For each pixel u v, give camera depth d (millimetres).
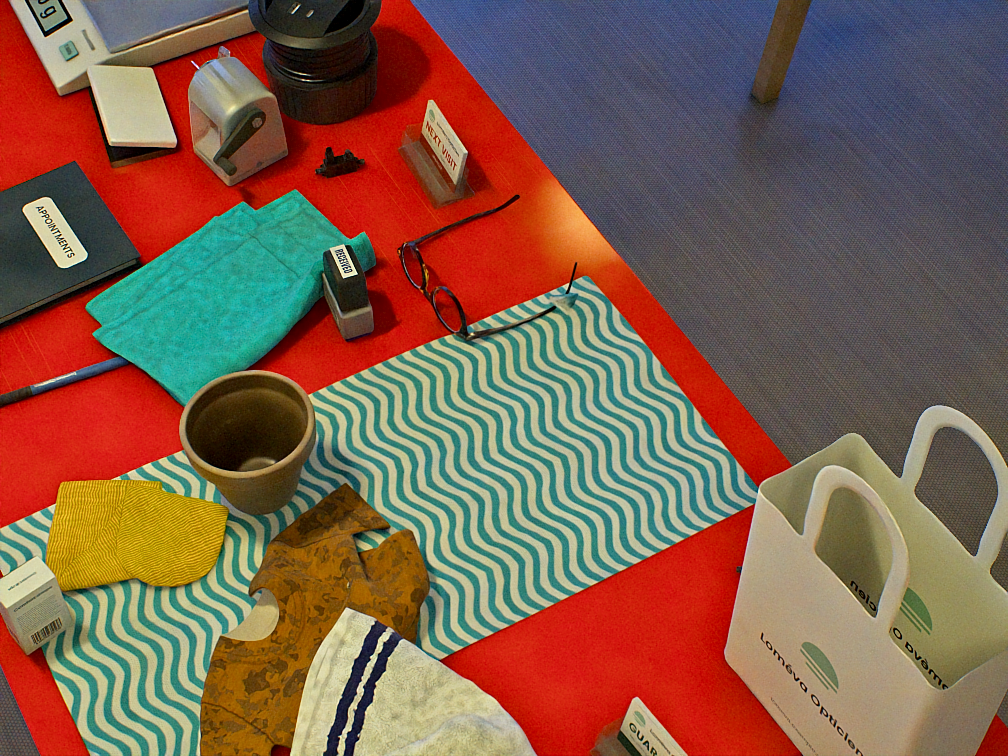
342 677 1394
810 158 3071
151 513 1517
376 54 1826
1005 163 3064
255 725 1400
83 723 1409
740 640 1399
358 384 1623
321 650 1417
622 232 2962
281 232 1725
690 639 1458
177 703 1420
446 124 1752
